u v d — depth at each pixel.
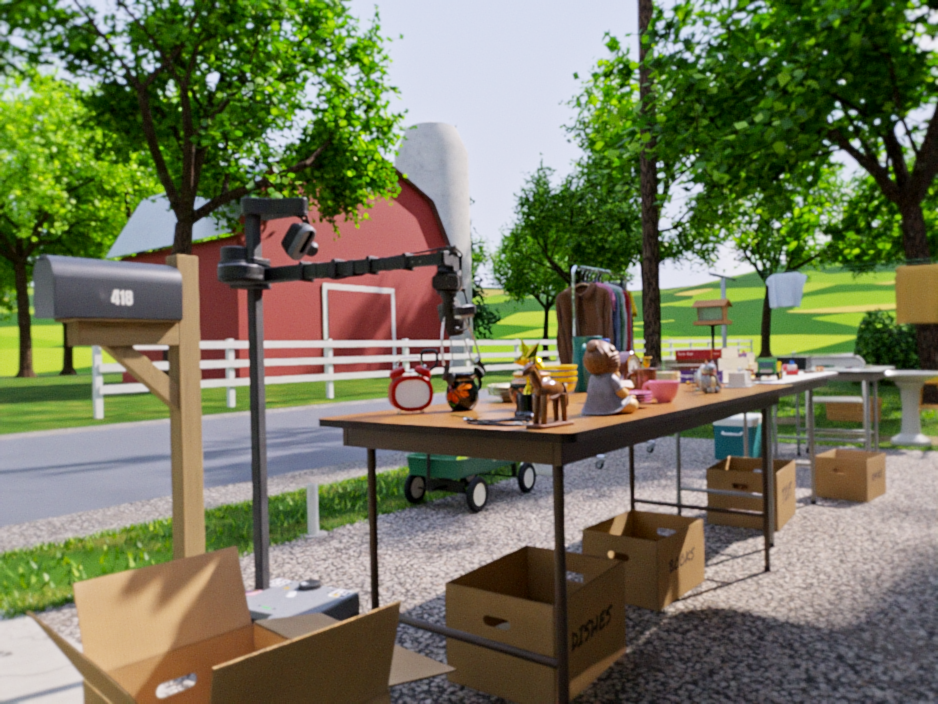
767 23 11.338
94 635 1.363
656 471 5.075
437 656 2.079
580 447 1.494
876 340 14.477
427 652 2.108
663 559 2.417
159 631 1.444
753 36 10.040
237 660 0.996
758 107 8.432
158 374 2.716
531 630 1.761
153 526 3.765
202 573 1.545
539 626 1.747
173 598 1.486
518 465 5.506
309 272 2.059
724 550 3.083
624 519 2.821
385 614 1.197
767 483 2.771
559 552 1.494
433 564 2.984
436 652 2.107
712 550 3.087
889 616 2.296
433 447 1.641
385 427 1.664
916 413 6.059
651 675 1.925
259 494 2.218
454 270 1.897
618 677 1.918
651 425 1.794
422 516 3.867
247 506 4.239
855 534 3.287
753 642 2.122
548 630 1.733
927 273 7.408
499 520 3.731
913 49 10.054
